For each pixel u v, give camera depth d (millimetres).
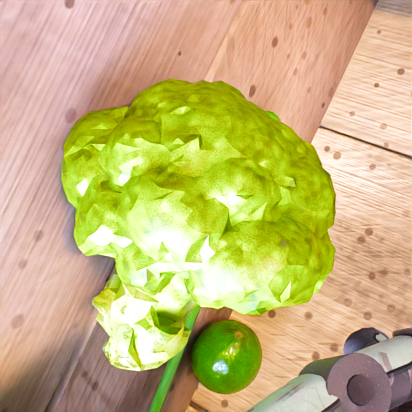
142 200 309
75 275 420
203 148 318
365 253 563
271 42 500
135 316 401
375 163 579
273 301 315
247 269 309
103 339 463
